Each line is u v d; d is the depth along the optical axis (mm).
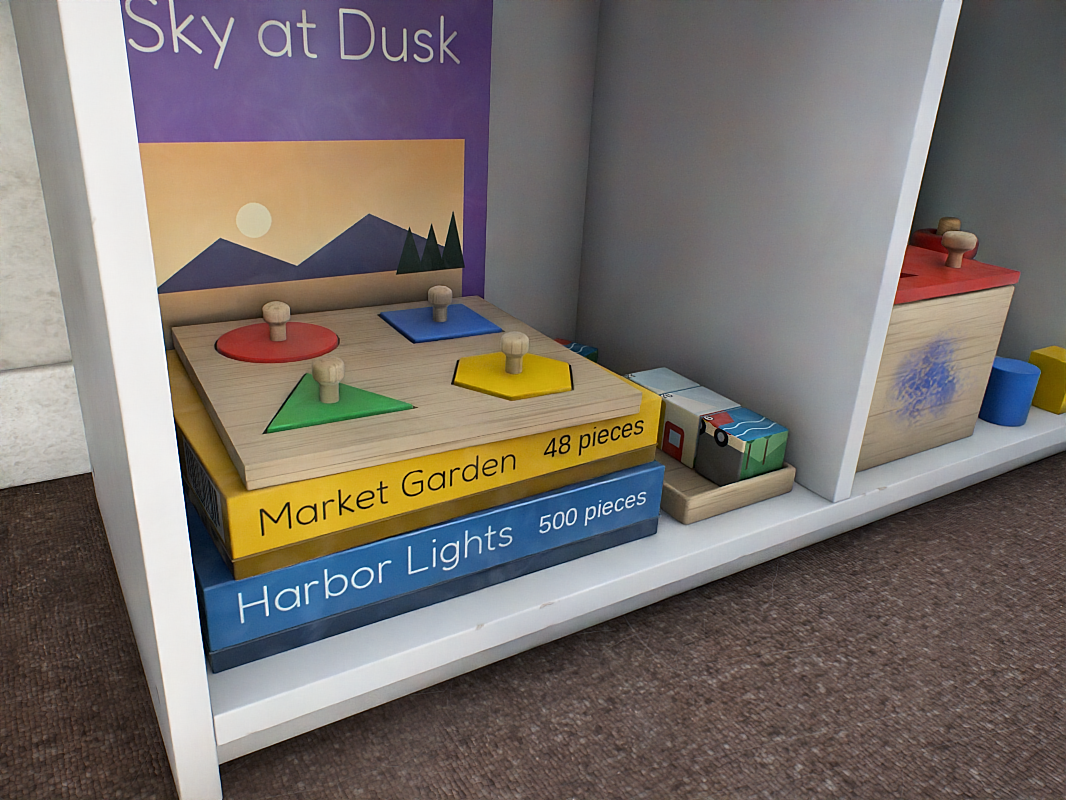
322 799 360
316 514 361
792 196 519
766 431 523
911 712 426
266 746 384
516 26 615
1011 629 494
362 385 421
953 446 622
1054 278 771
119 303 265
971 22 796
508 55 620
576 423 417
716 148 566
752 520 508
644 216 642
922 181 865
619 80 640
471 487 405
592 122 677
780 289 539
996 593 528
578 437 434
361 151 535
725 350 591
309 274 545
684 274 614
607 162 669
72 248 349
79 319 393
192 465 386
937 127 841
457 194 583
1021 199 784
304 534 361
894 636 483
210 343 467
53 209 427
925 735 412
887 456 586
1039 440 655
